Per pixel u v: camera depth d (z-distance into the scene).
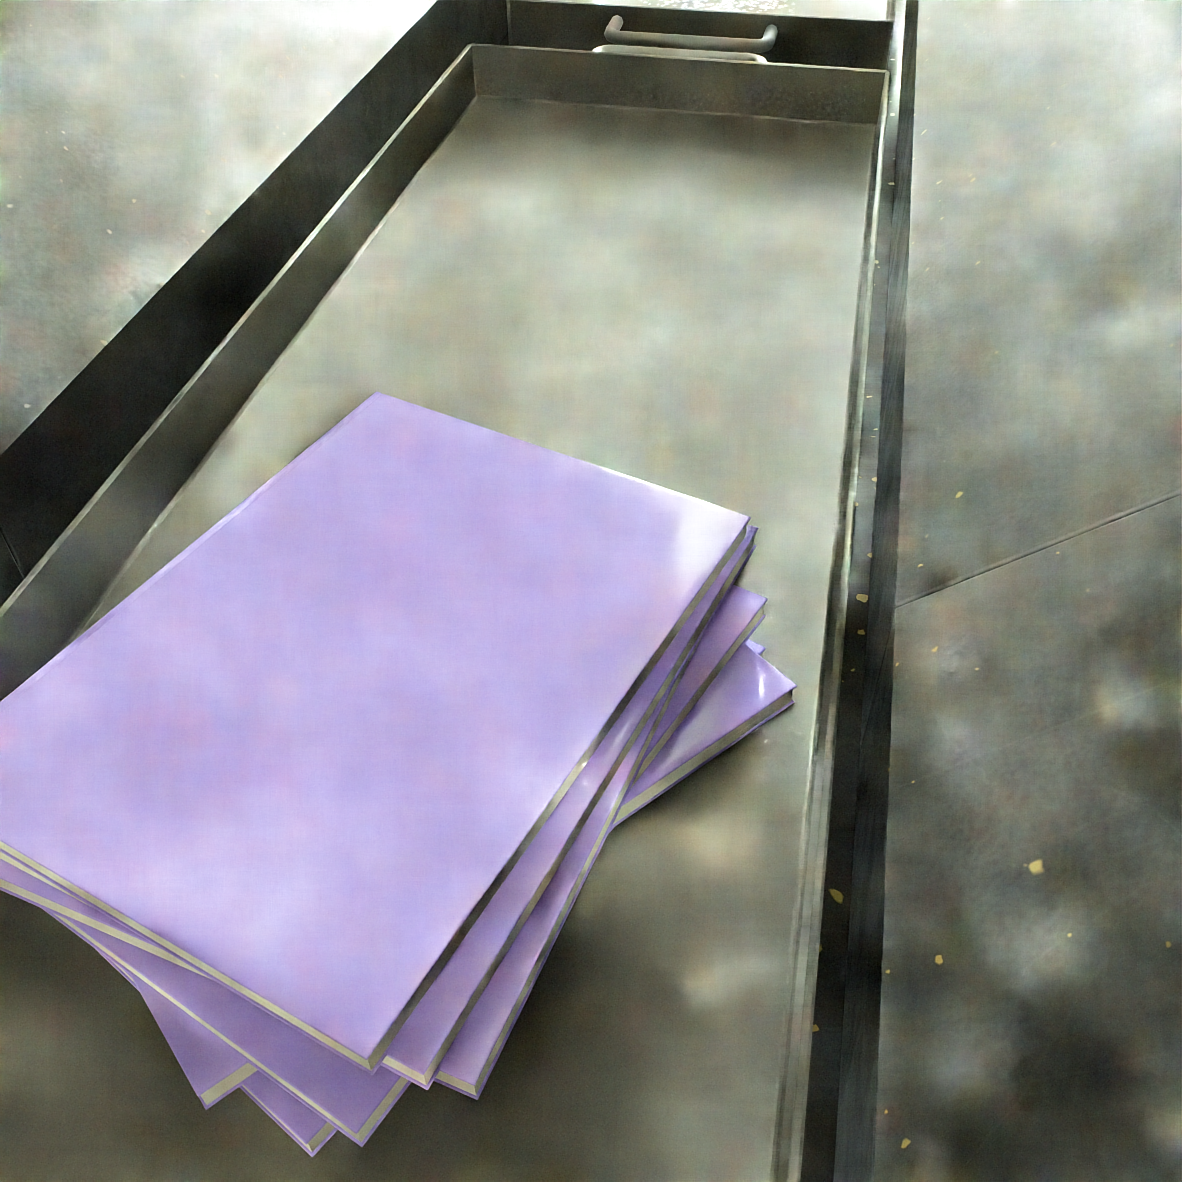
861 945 0.321
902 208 0.621
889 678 0.347
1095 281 0.405
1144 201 0.418
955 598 0.342
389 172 0.708
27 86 0.512
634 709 0.363
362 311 0.630
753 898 0.367
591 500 0.423
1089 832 0.258
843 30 0.861
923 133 0.608
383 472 0.437
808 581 0.472
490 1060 0.298
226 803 0.327
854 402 0.519
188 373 0.540
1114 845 0.252
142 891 0.307
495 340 0.608
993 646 0.318
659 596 0.386
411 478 0.434
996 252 0.467
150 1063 0.330
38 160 0.497
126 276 0.498
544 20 0.902
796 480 0.520
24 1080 0.327
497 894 0.316
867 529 0.499
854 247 0.677
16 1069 0.330
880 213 0.714
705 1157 0.310
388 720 0.349
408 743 0.342
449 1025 0.289
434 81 0.804
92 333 0.472
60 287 0.473
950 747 0.304
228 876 0.310
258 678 0.362
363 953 0.293
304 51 0.660
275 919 0.301
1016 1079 0.232
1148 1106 0.212
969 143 0.559
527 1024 0.337
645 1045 0.333
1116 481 0.329
